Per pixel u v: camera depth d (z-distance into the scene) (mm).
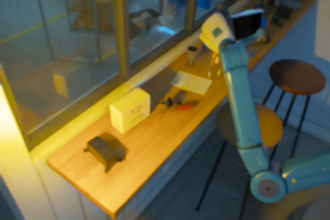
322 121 2421
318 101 2351
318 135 2488
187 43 1472
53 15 3750
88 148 1004
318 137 2498
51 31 3489
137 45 2313
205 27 1133
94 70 3014
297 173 997
